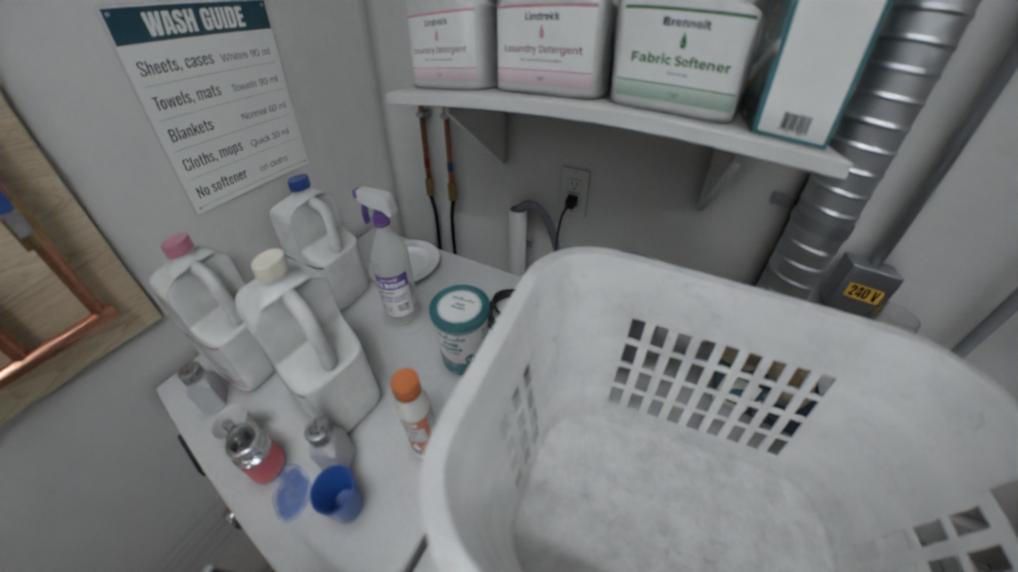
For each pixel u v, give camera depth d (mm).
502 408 324
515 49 457
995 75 293
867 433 330
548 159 774
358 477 456
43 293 376
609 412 523
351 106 842
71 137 373
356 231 1000
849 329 310
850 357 321
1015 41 268
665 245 734
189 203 556
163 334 565
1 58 286
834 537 347
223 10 500
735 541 369
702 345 646
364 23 784
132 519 559
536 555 379
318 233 682
